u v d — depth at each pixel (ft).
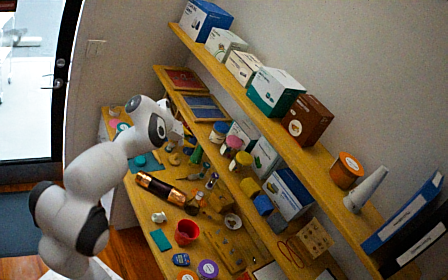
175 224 4.173
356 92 3.037
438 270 2.072
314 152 3.210
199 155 5.196
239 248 4.301
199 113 4.646
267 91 3.319
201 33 4.395
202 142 4.129
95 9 4.072
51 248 1.586
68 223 1.554
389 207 2.721
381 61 2.711
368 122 2.938
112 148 1.994
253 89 3.495
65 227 1.543
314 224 3.104
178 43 5.579
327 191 2.692
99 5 4.058
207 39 4.346
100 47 4.668
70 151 5.998
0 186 5.319
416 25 2.251
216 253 4.056
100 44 4.629
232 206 4.948
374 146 2.889
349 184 2.841
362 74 2.942
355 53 2.981
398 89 2.579
